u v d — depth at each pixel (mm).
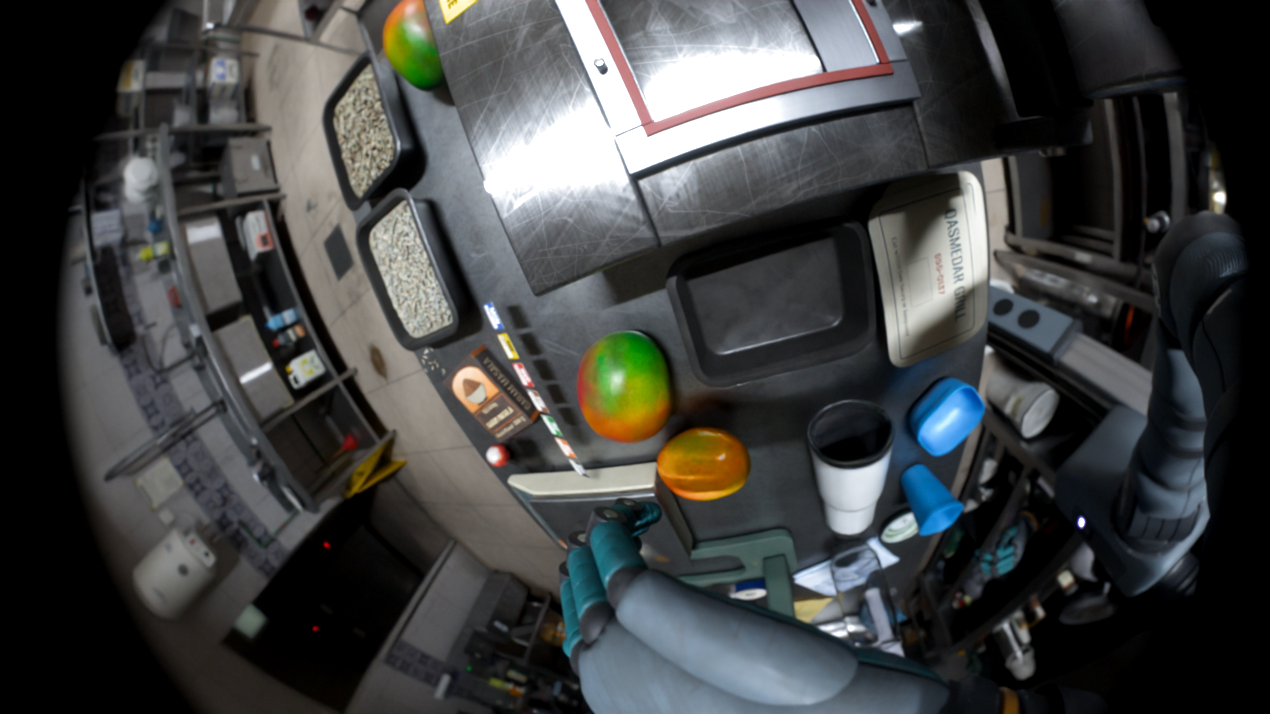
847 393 334
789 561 461
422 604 1837
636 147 134
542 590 2739
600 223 161
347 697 1455
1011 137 89
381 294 315
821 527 443
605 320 335
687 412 371
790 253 280
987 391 1152
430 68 186
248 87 792
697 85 165
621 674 53
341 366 1731
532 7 110
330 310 1525
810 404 346
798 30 137
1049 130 62
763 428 368
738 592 509
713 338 326
